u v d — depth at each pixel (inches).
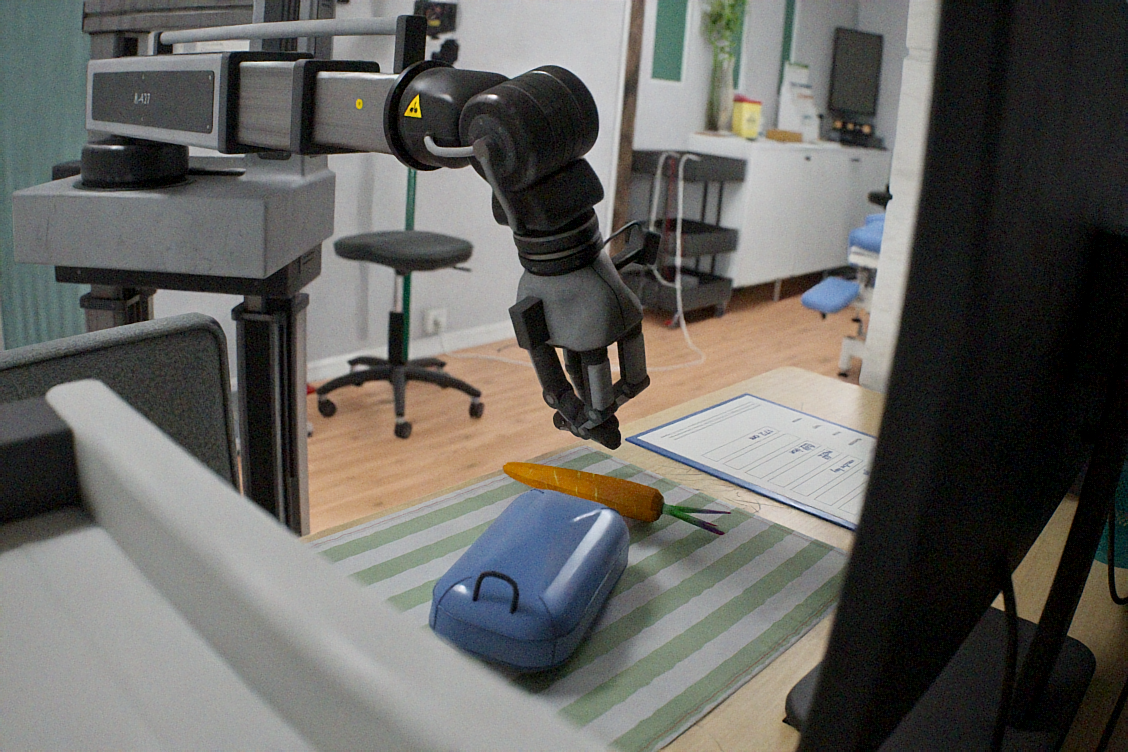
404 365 115.89
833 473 33.82
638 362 26.24
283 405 49.56
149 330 24.77
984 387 10.78
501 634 20.26
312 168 44.33
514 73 136.98
